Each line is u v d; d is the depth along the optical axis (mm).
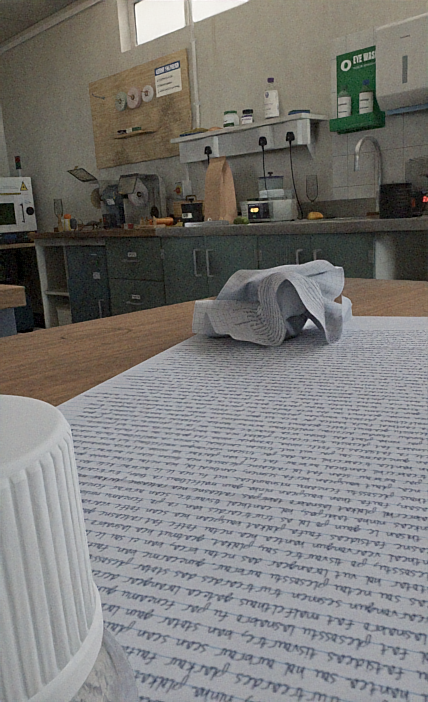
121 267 3521
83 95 4474
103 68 4237
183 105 3698
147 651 155
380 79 2616
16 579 51
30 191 5134
